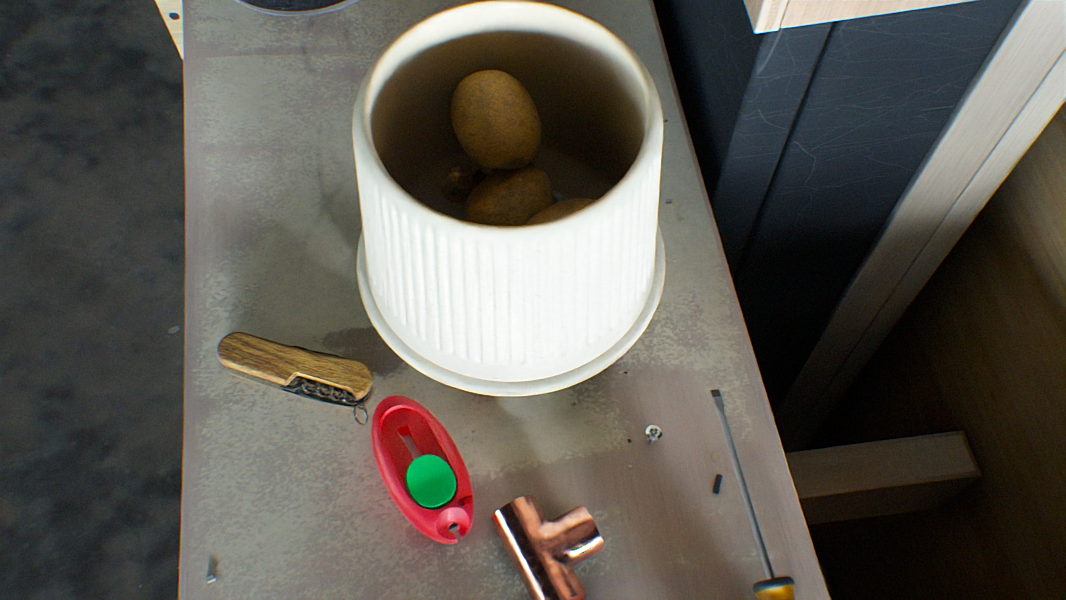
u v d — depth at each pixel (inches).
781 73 21.35
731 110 23.02
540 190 19.94
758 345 33.84
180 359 63.62
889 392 37.06
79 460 60.46
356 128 17.21
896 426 36.91
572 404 21.09
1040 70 22.62
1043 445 28.11
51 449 60.79
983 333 30.19
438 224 16.29
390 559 19.52
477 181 21.90
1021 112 23.94
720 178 24.64
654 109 17.37
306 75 25.33
